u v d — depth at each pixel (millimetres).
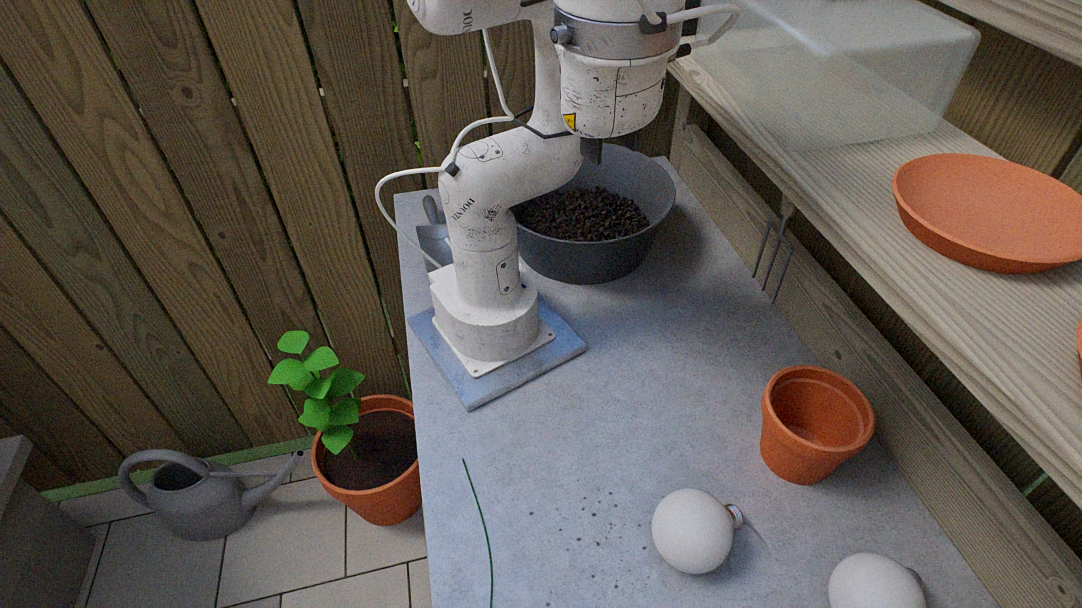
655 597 584
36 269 1150
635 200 1018
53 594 1346
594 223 987
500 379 762
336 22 990
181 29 942
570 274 894
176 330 1332
